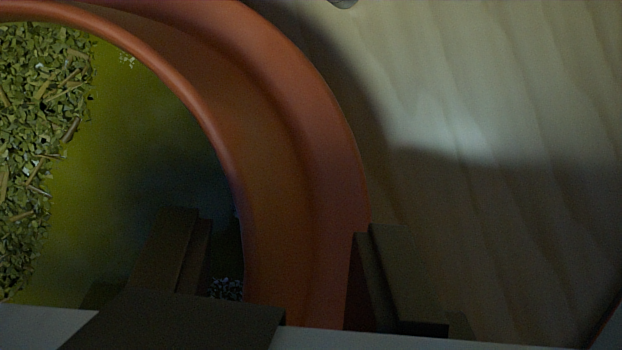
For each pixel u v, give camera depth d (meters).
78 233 0.165
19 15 0.153
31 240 0.165
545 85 0.230
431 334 0.106
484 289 0.235
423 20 0.234
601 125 0.228
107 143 0.163
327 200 0.189
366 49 0.237
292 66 0.190
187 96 0.147
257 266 0.147
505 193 0.233
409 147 0.236
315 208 0.187
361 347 0.066
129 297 0.068
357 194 0.189
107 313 0.064
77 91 0.163
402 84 0.236
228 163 0.146
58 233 0.165
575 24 0.228
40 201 0.165
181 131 0.161
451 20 0.233
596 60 0.228
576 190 0.230
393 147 0.237
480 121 0.233
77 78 0.163
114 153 0.163
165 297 0.069
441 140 0.235
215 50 0.189
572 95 0.229
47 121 0.163
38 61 0.161
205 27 0.191
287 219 0.164
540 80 0.230
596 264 0.230
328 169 0.189
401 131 0.236
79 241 0.165
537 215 0.232
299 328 0.068
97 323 0.062
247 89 0.176
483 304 0.235
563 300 0.232
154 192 0.162
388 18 0.236
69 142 0.164
